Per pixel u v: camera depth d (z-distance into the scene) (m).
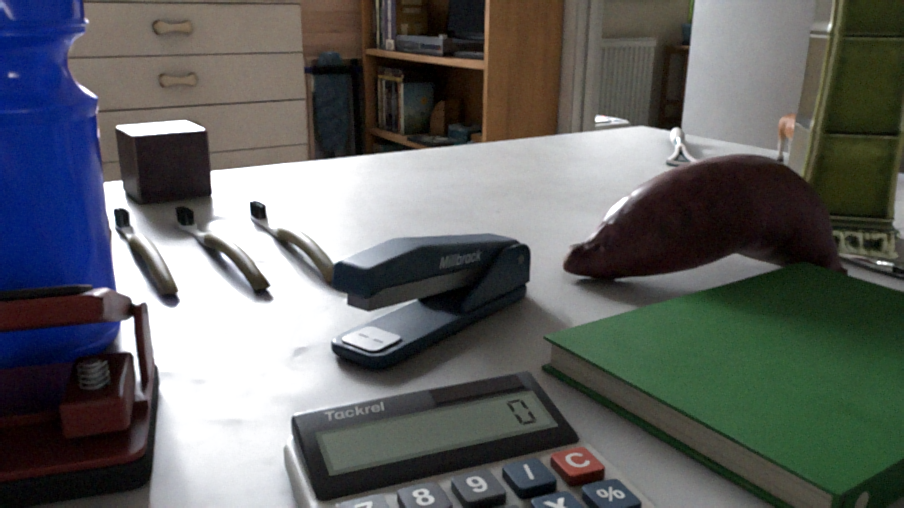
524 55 2.351
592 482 0.266
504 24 2.280
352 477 0.262
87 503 0.272
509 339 0.409
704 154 0.917
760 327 0.383
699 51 1.535
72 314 0.246
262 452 0.304
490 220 0.629
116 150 2.189
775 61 1.402
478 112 2.835
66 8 0.335
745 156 0.481
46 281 0.352
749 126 1.469
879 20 0.514
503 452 0.280
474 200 0.691
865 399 0.315
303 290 0.473
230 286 0.478
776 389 0.322
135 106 2.185
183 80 2.211
